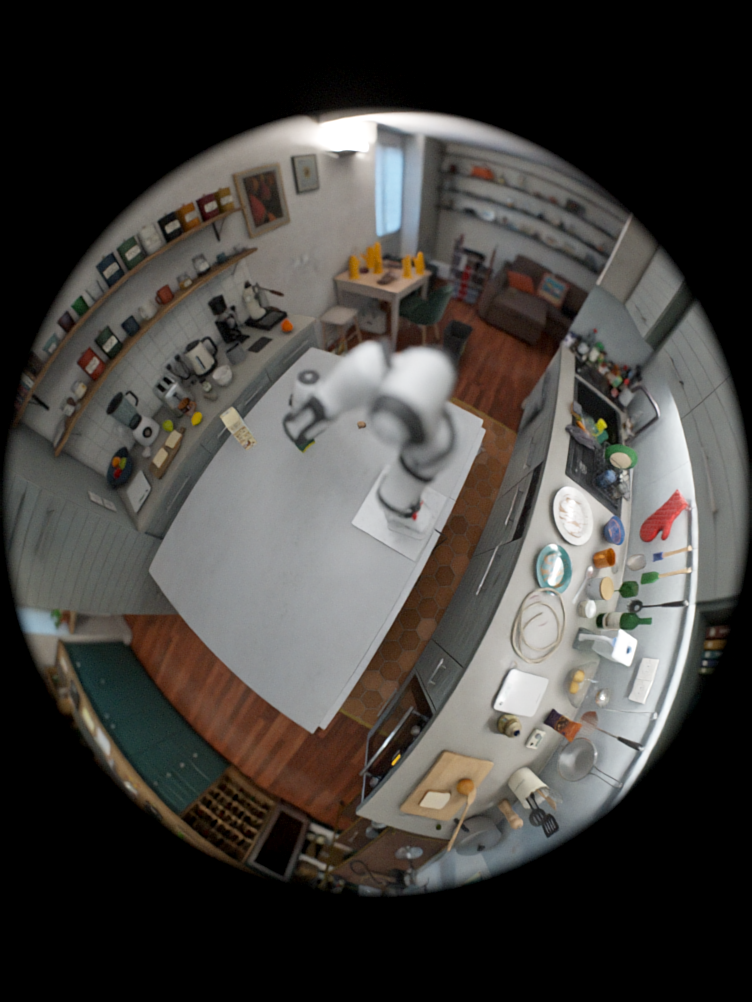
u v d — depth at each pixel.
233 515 1.055
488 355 2.484
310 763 1.230
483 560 1.338
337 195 1.158
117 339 0.626
